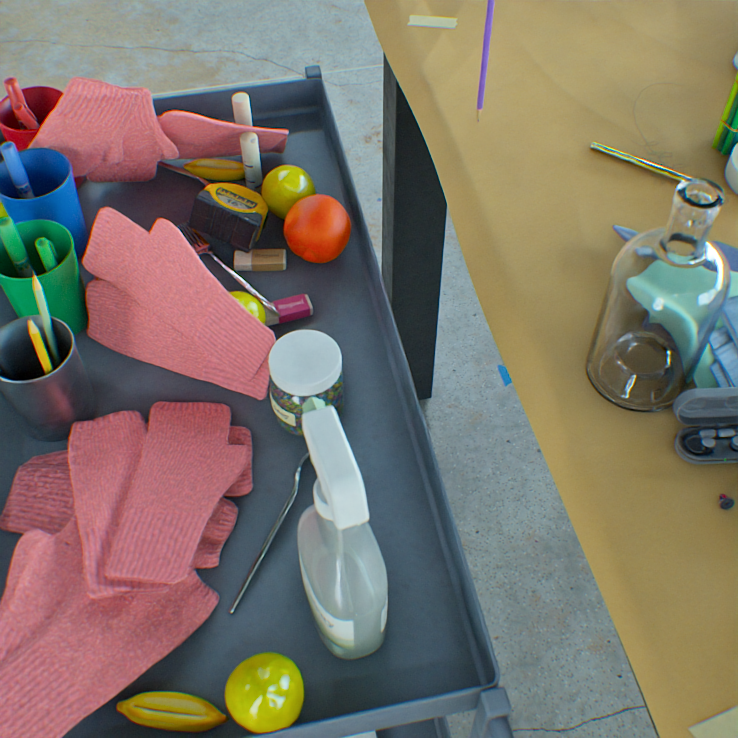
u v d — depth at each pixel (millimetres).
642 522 758
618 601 723
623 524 757
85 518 813
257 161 1092
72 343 859
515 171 1022
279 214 1069
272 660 711
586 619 1652
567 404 830
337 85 2609
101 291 954
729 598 718
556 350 868
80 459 864
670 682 679
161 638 768
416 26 1193
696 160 1031
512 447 1874
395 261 1587
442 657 780
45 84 2618
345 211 1028
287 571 828
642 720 1545
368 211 2296
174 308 927
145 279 925
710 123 1071
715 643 696
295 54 2700
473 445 1877
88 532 802
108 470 856
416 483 882
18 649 729
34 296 925
